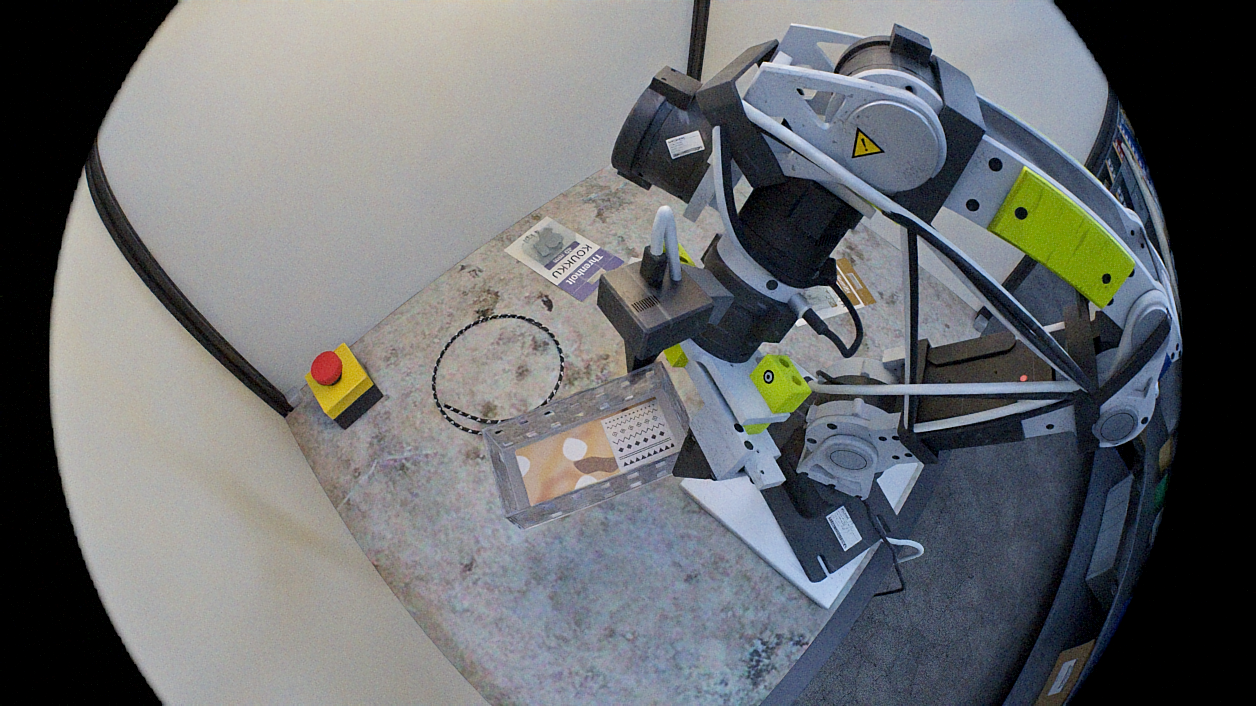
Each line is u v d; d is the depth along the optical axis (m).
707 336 0.282
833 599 0.425
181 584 0.136
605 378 0.568
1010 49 0.329
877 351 0.590
